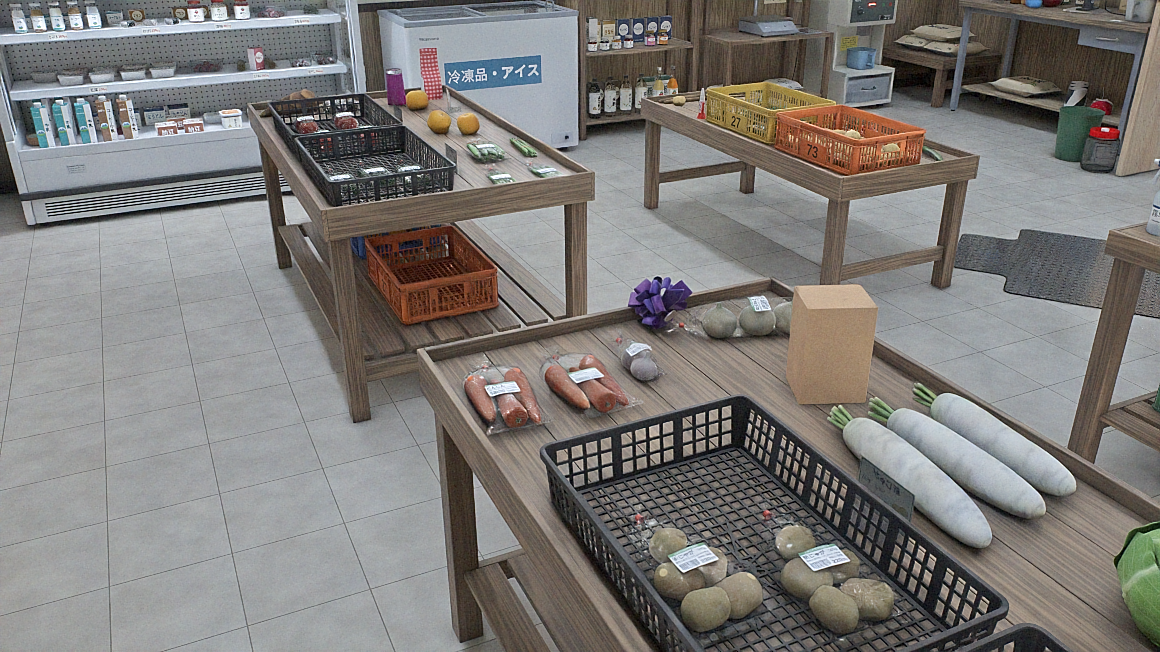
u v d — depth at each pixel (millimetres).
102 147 4860
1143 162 5653
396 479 2848
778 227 4852
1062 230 4792
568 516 1478
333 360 3547
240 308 3976
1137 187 5434
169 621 2311
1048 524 1485
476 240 4107
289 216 5043
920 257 4027
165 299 4064
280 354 3593
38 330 3793
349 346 3026
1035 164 5871
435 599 2376
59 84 5049
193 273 4328
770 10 7141
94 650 2225
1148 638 1264
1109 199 5238
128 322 3857
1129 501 1518
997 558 1412
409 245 3979
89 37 4895
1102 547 1435
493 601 2070
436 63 4279
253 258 4493
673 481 1595
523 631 1988
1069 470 1613
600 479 1577
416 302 3484
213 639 2256
